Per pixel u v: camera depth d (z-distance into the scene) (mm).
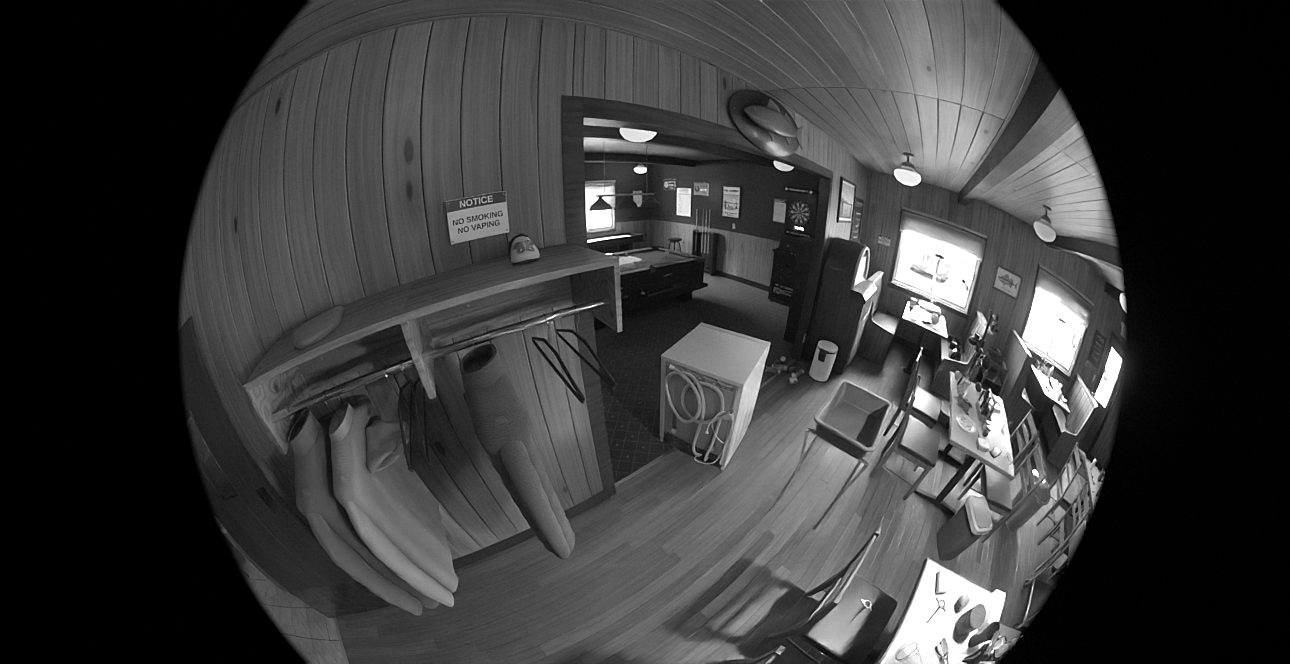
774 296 5239
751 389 2035
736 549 1523
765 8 540
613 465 2191
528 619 1042
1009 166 521
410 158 610
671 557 1504
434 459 1002
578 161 997
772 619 1046
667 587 1318
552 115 855
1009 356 1891
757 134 1536
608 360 3573
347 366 647
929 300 3232
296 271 429
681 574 1394
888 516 1471
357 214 553
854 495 1731
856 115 1395
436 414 967
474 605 1028
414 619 759
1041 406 1409
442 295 607
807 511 1701
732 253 6332
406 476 717
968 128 677
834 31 547
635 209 7657
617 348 3830
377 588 335
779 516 1706
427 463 492
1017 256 1680
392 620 659
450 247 825
